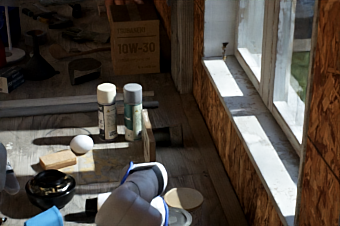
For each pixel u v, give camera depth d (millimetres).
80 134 2475
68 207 2063
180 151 2370
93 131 2497
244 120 2048
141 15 2923
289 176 1768
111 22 2944
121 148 2386
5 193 2129
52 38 3353
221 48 2497
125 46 2902
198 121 2576
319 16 1318
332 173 1309
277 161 1835
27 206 2066
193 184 2182
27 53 3174
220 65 2428
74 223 1991
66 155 2283
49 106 2635
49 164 2234
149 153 2149
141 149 2381
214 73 2363
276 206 1662
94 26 3513
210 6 2417
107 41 3287
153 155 2153
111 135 2419
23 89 2819
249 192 1975
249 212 1993
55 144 2408
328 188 1337
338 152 1271
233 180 2174
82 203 2083
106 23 3556
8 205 2070
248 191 1986
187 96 2772
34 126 2528
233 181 2175
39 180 2015
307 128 1431
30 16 3632
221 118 2287
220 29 2463
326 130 1325
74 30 3369
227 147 2227
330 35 1269
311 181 1433
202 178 2215
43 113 2599
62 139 2441
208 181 2199
